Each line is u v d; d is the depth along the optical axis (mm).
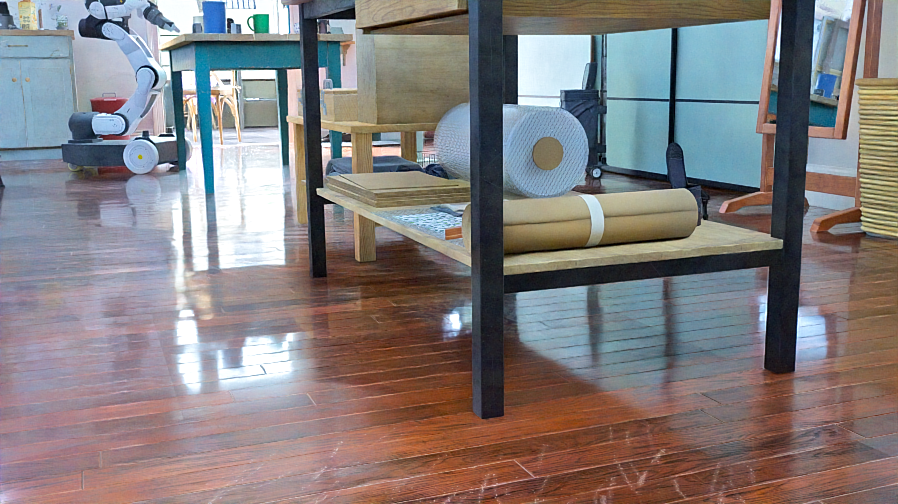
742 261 1635
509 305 2242
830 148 3748
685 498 1210
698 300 2265
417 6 1585
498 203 1443
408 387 1659
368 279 2556
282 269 2707
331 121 3006
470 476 1287
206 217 3757
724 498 1209
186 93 7826
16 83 6551
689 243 1636
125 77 7471
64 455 1380
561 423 1477
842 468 1295
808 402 1555
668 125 4679
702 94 4454
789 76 1611
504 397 1601
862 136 3075
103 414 1547
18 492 1257
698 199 1802
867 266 2629
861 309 2157
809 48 1604
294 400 1601
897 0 3385
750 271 2586
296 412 1543
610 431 1442
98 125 5726
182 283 2539
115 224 3608
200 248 3066
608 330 2011
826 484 1245
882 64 3471
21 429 1486
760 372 1714
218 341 1970
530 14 1453
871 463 1310
